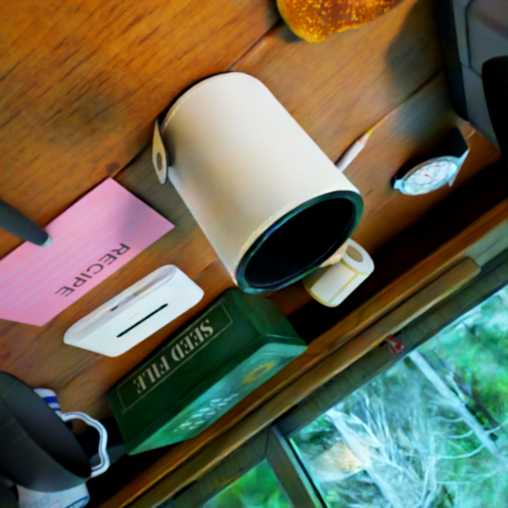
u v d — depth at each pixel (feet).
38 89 0.640
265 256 0.856
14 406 0.439
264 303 1.671
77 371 1.386
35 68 0.616
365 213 1.640
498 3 0.814
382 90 1.091
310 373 2.012
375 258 2.232
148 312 1.220
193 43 0.713
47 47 0.603
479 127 1.277
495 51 0.866
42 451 0.350
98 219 0.896
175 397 1.489
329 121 1.071
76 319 1.154
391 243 2.097
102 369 1.472
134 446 1.510
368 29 0.902
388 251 2.214
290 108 0.957
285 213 0.625
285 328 1.671
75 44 0.619
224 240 0.690
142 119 0.773
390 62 1.023
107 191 0.849
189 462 2.120
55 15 0.579
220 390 1.522
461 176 1.881
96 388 1.566
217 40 0.733
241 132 0.700
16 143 0.686
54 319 1.102
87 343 1.175
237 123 0.710
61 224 0.854
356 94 1.046
